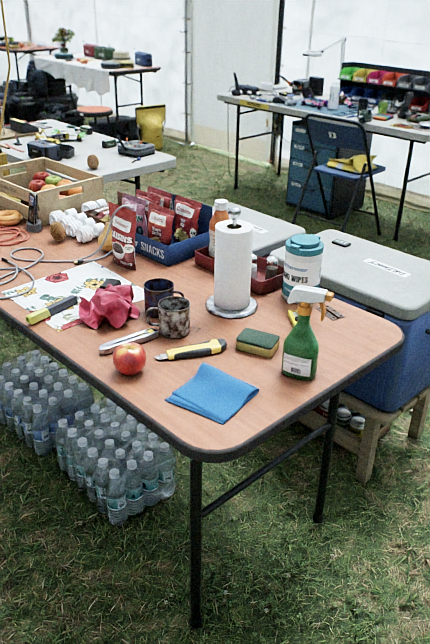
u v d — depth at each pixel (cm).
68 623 169.3
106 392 139.8
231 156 604.6
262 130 565.6
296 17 500.7
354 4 461.2
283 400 136.1
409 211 472.1
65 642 164.5
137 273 192.0
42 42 777.1
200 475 142.7
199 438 124.5
